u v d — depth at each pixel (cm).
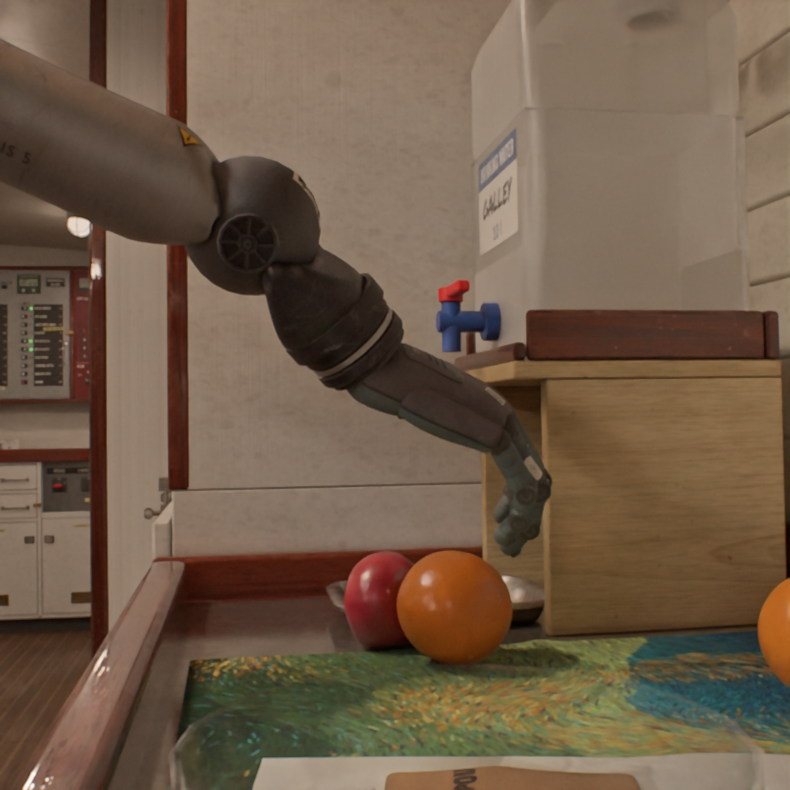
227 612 85.8
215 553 94.2
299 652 71.0
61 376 516.0
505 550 62.1
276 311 53.0
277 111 97.2
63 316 517.2
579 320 75.9
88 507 495.9
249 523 95.5
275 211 51.2
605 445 75.9
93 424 185.7
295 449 96.4
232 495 95.3
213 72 96.3
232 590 92.4
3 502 484.8
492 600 64.3
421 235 99.1
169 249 95.0
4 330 512.1
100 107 49.6
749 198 96.4
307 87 97.8
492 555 94.7
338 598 81.1
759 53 94.2
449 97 100.0
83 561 490.0
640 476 76.3
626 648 70.3
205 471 95.0
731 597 77.2
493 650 65.6
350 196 98.1
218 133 96.2
